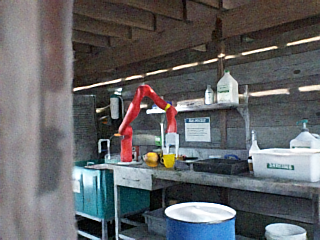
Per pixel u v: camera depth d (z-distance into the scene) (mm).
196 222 1589
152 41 3499
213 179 2029
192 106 2760
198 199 3124
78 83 4672
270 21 2536
